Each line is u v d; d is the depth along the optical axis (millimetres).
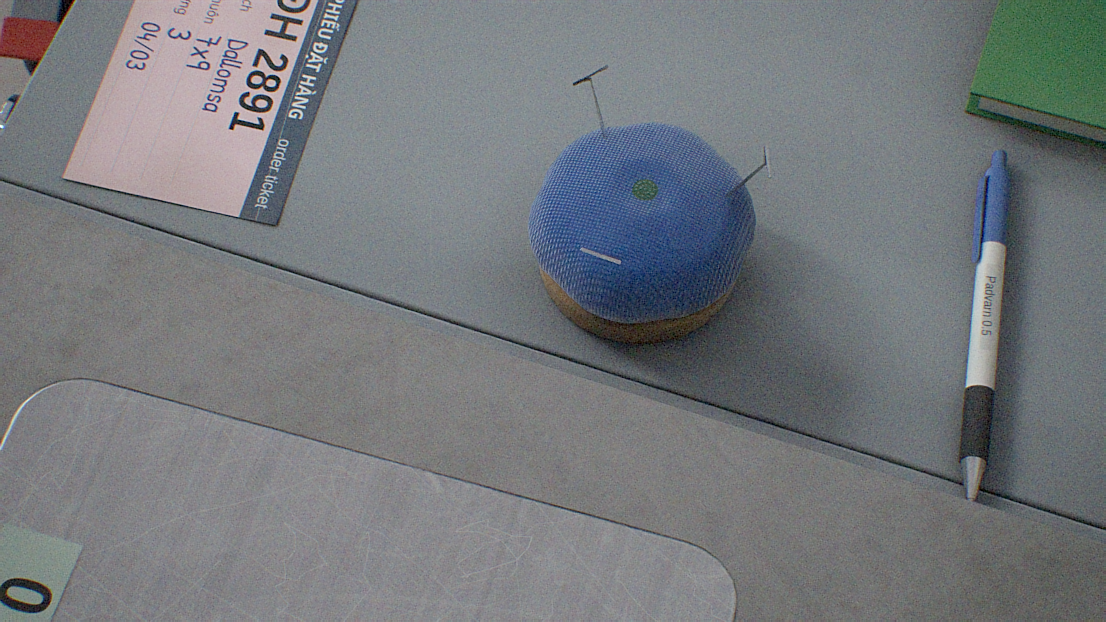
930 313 1039
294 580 898
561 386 953
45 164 1060
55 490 911
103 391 928
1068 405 1023
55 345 956
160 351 956
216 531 905
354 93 1078
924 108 1081
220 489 912
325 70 1082
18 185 1057
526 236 1051
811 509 934
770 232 1054
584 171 1009
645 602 897
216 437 921
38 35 1834
